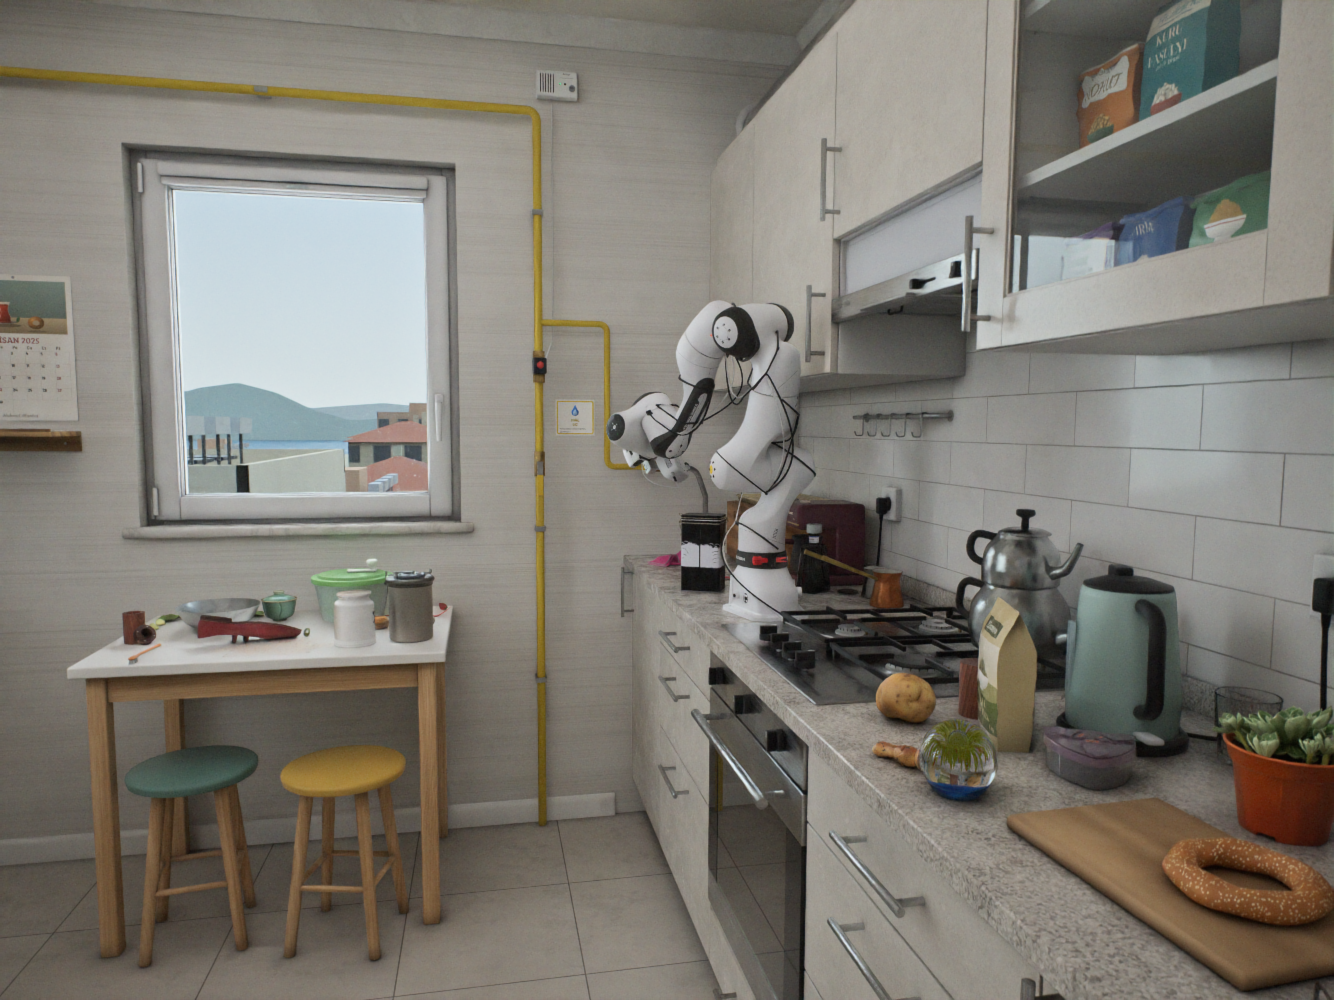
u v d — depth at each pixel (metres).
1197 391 1.379
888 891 1.044
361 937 2.358
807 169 2.098
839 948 1.283
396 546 2.894
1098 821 0.961
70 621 2.723
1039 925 0.789
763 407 2.024
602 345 2.967
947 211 1.531
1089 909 0.815
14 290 2.610
